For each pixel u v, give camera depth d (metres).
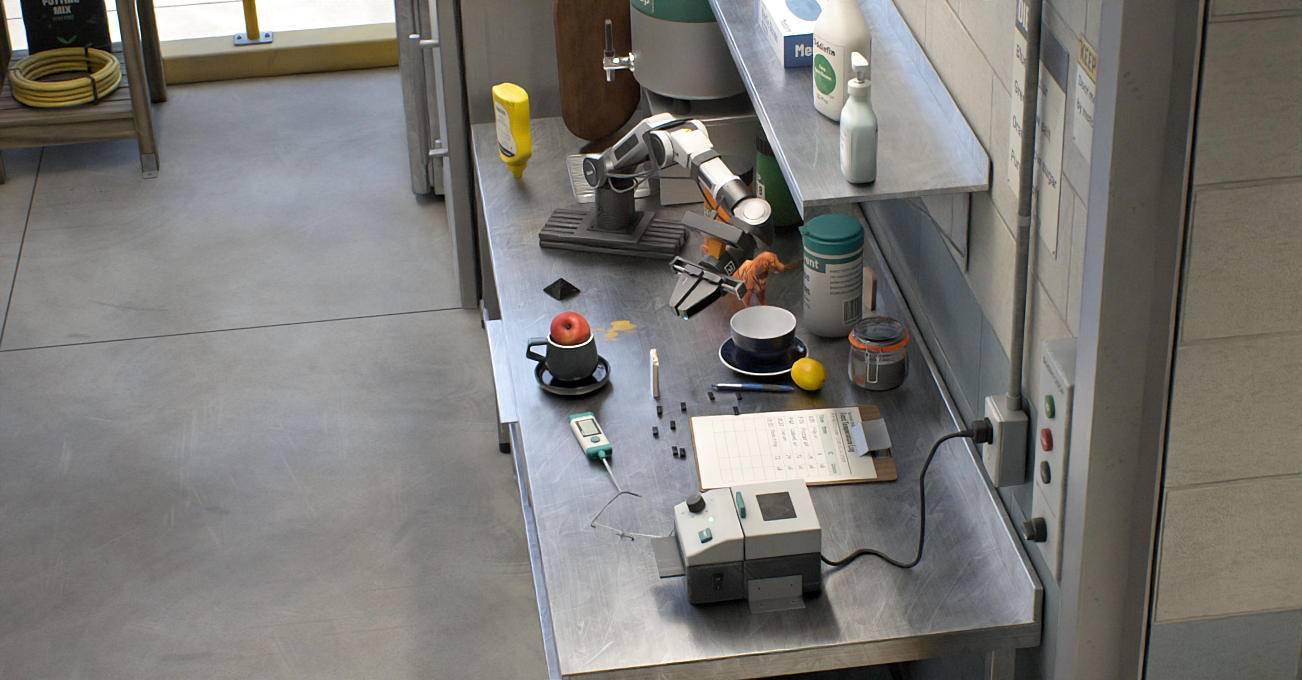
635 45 4.470
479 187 4.719
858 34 3.518
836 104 3.569
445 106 4.956
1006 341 3.395
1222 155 2.516
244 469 5.401
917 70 3.753
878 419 3.787
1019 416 3.297
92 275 6.268
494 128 4.872
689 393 3.913
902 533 3.535
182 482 5.361
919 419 3.818
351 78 7.384
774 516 3.375
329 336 5.936
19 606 4.957
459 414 5.584
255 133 7.039
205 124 7.109
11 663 4.785
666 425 3.826
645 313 4.158
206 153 6.925
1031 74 3.052
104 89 6.801
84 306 6.117
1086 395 2.684
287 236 6.434
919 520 3.564
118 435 5.549
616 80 4.778
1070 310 3.048
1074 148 2.959
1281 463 2.736
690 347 4.047
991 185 3.394
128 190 6.721
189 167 6.844
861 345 3.854
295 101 7.240
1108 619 2.906
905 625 3.334
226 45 7.396
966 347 3.646
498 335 4.206
